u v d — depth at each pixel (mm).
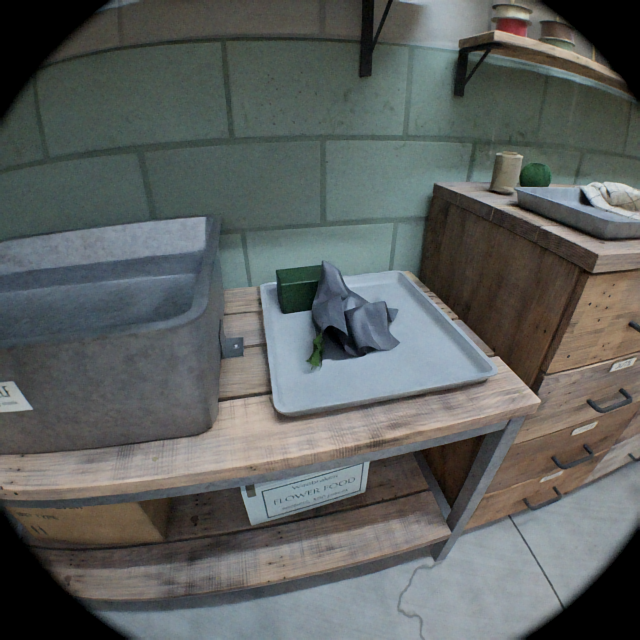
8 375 331
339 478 763
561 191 637
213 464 420
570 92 773
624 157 915
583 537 868
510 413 504
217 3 544
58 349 329
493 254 635
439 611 748
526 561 835
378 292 812
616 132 861
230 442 450
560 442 701
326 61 643
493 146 815
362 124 725
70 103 570
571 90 770
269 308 741
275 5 568
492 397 519
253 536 740
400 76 686
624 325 526
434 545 851
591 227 472
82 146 618
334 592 800
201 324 398
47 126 578
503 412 497
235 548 715
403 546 720
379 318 618
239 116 663
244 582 653
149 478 399
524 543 881
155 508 696
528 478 765
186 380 394
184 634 691
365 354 602
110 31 521
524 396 518
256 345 643
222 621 729
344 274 918
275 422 480
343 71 659
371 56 637
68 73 539
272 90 651
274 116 679
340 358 597
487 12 639
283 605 771
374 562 864
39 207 654
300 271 739
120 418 405
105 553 677
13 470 384
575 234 483
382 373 563
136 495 423
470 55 688
